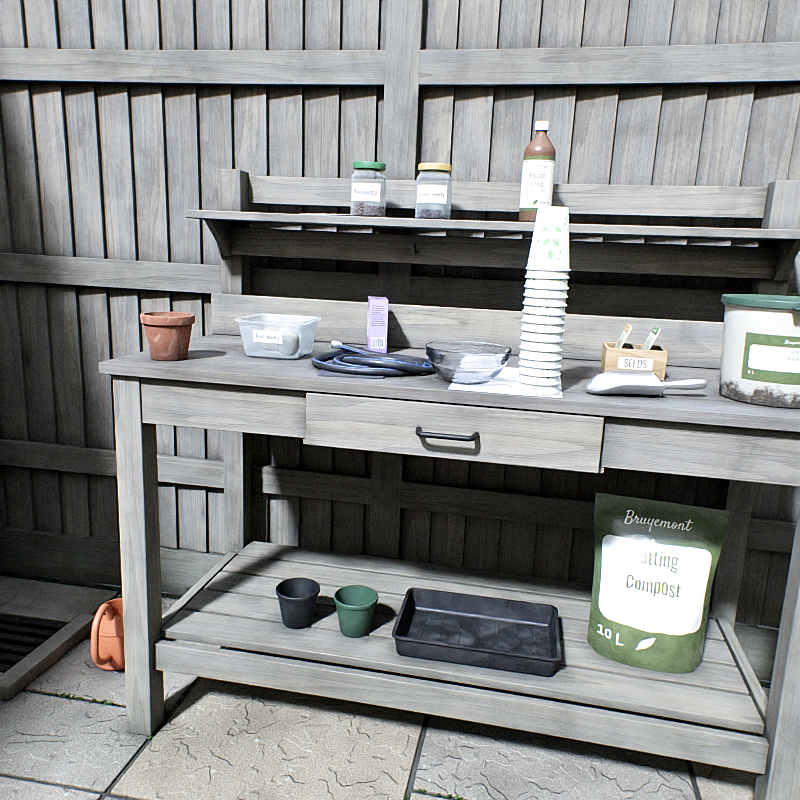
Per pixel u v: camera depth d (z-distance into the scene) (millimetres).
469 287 1846
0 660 1824
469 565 2040
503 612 1697
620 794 1506
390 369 1398
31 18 1961
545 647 1592
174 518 2191
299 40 1825
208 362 1481
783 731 1322
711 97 1678
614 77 1680
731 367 1315
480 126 1783
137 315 2073
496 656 1490
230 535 2045
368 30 1789
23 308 2153
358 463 2035
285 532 2131
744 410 1236
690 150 1701
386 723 1685
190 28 1873
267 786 1483
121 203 2015
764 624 1909
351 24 1800
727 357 1326
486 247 1719
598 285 1782
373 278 1891
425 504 1995
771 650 1907
